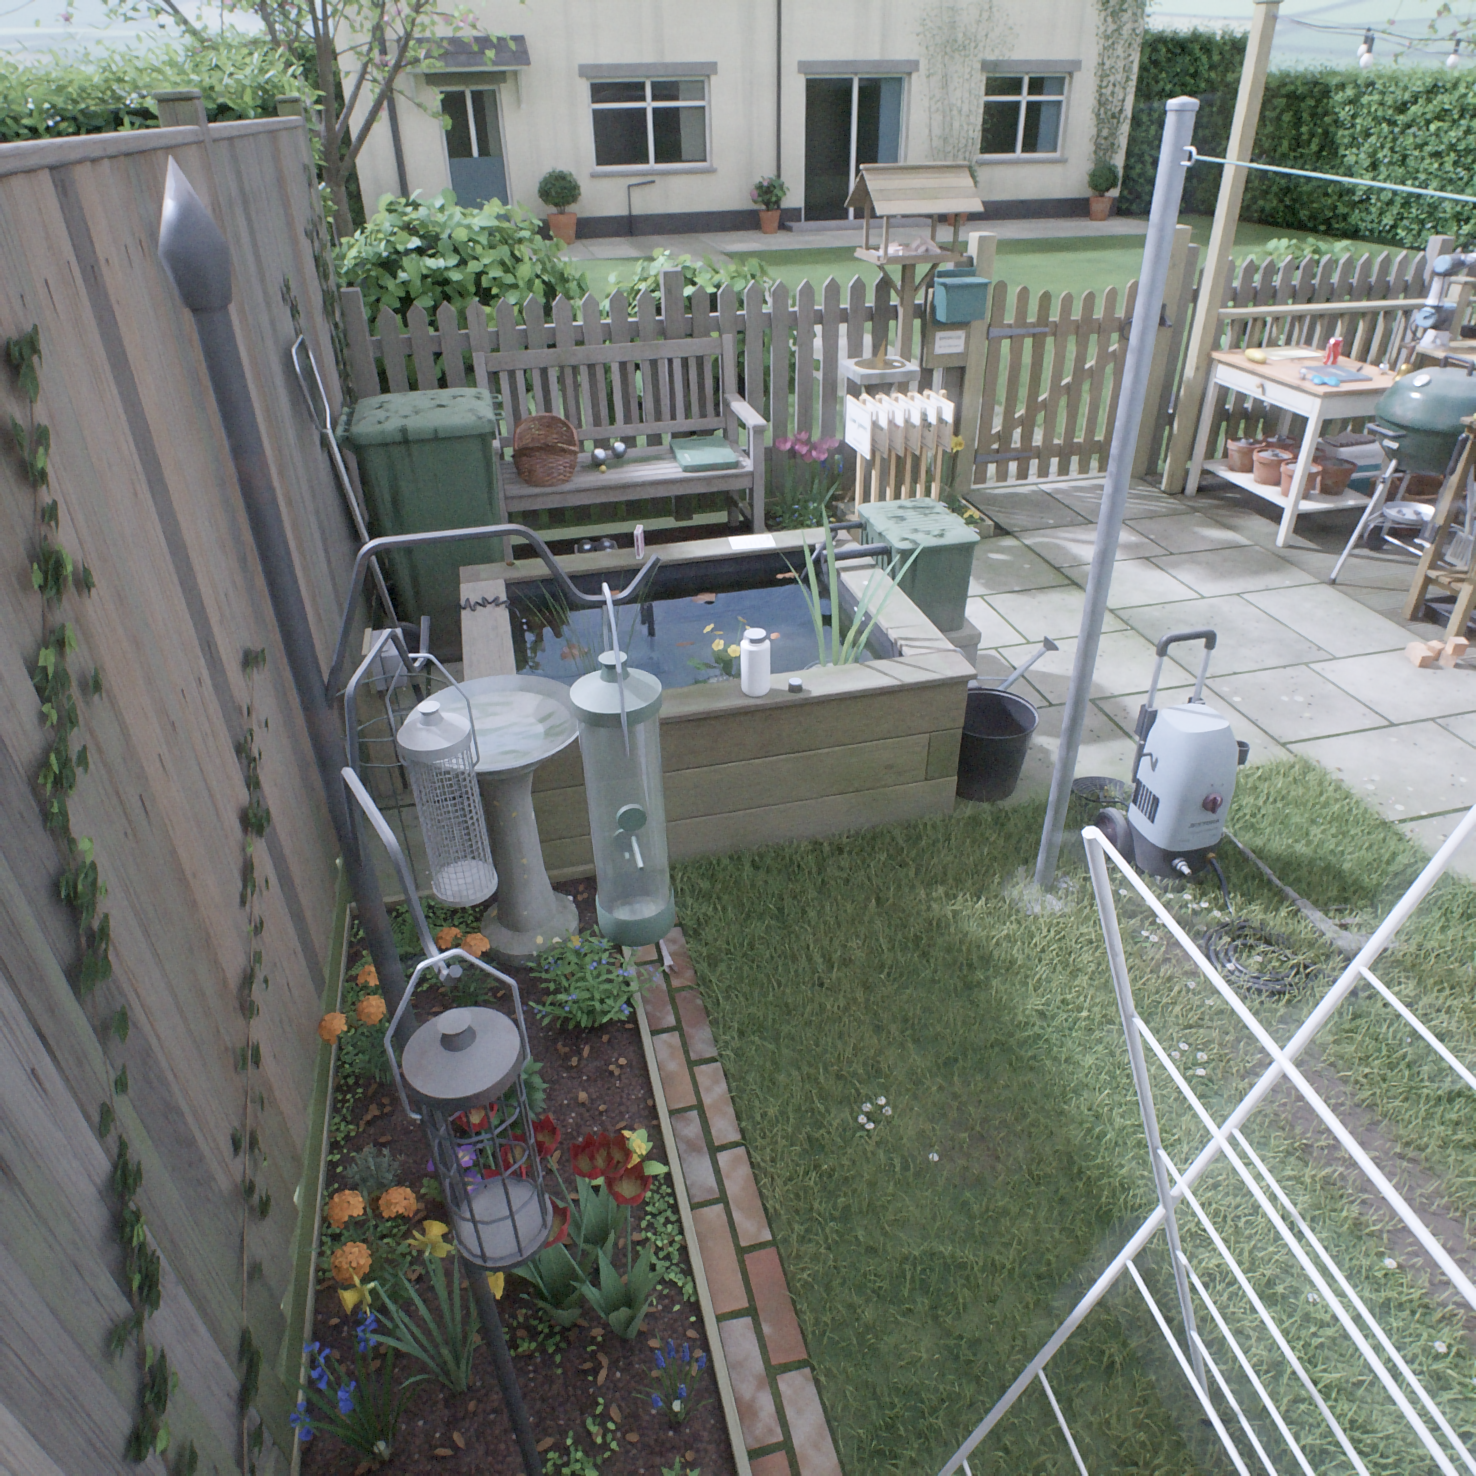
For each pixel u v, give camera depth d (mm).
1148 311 1921
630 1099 2129
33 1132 990
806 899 2716
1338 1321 1734
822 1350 1726
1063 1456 1587
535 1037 2277
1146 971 2426
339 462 3121
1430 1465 1538
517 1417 1326
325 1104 2095
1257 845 2845
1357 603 4185
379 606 4119
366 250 4944
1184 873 2705
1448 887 2699
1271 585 4346
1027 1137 2086
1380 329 5156
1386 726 3384
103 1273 1064
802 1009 2392
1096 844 854
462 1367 1567
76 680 1244
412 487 3477
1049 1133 2079
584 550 4687
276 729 2198
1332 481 4732
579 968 2331
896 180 4239
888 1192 1972
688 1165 2047
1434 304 4835
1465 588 3771
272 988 1865
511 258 5175
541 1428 1596
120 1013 1179
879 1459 1591
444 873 1141
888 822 2937
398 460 3415
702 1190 2000
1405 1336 1723
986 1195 1978
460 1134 2063
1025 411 5193
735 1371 1710
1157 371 5249
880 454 4665
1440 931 2526
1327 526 4921
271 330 2742
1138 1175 2005
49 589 1170
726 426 4788
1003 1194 1978
